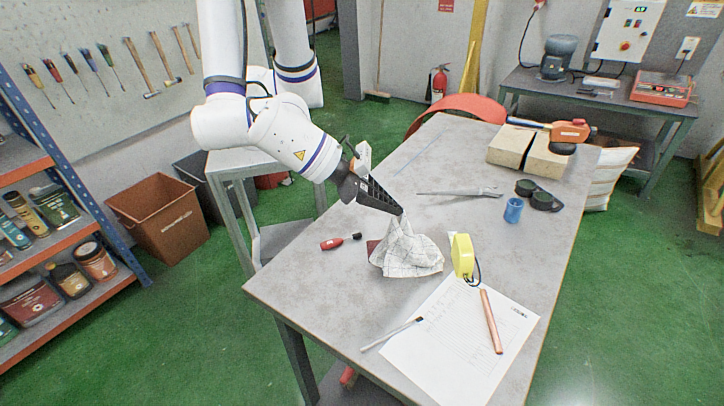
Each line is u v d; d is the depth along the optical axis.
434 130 1.437
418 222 1.012
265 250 1.804
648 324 1.642
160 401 1.491
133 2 1.787
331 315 0.788
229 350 1.654
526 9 2.736
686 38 2.134
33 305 1.622
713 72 2.334
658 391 1.417
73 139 1.768
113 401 1.501
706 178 2.273
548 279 0.833
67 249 1.939
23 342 1.589
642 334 1.606
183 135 2.281
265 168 1.360
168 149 2.228
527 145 1.186
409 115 3.500
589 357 1.538
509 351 0.702
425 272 0.862
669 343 1.567
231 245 2.201
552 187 1.104
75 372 1.611
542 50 2.827
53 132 1.693
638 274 1.865
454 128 1.441
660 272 1.867
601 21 2.347
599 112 2.837
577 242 2.065
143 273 1.929
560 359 1.538
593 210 2.219
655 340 1.581
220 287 1.948
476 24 2.534
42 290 1.631
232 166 1.335
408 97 3.782
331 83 4.307
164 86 2.050
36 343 1.603
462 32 3.101
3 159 1.401
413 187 1.143
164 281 2.003
